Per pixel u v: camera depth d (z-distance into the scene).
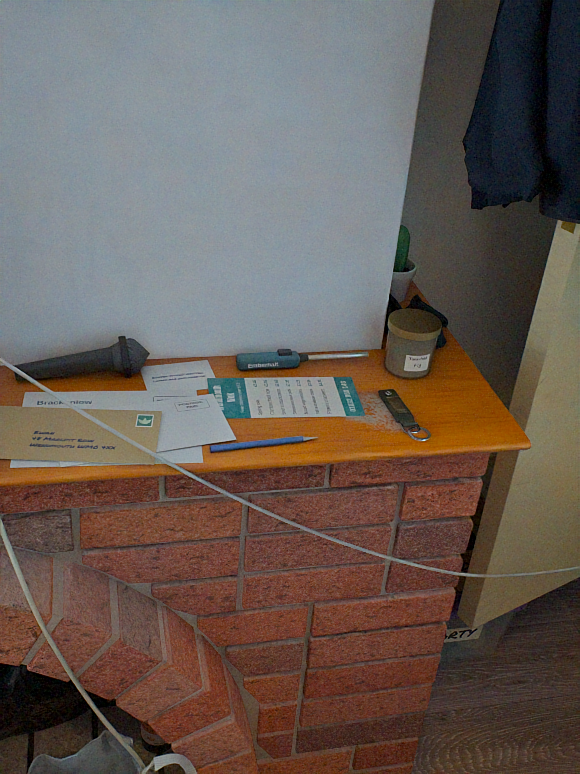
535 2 0.971
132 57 1.043
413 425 1.172
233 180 1.151
